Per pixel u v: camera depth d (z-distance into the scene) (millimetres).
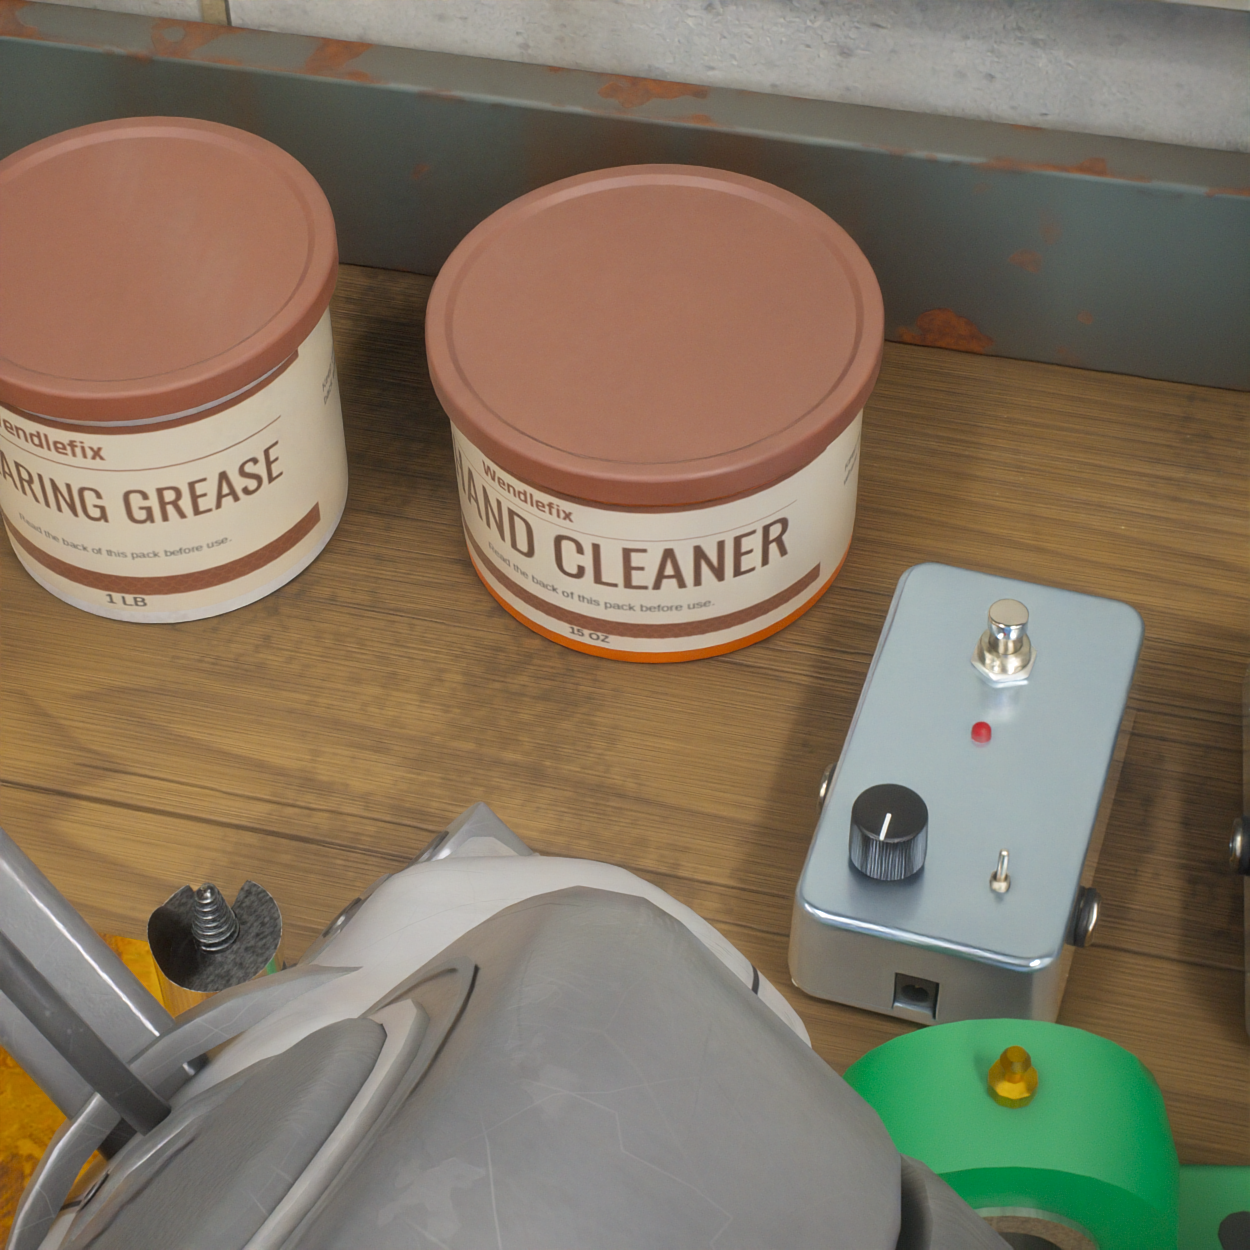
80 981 250
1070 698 698
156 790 744
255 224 749
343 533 798
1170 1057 674
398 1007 130
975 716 696
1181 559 773
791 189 800
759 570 740
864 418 814
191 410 723
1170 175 767
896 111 791
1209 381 810
